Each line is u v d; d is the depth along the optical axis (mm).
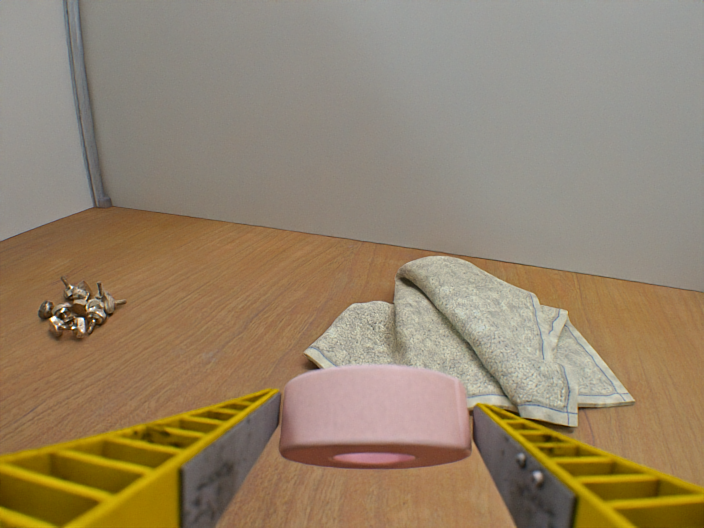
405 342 324
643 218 450
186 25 575
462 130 494
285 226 643
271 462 248
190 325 392
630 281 480
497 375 291
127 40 623
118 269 508
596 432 263
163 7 577
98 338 366
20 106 595
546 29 417
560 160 464
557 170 470
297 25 518
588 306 426
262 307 426
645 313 409
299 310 422
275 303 434
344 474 241
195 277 489
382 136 534
